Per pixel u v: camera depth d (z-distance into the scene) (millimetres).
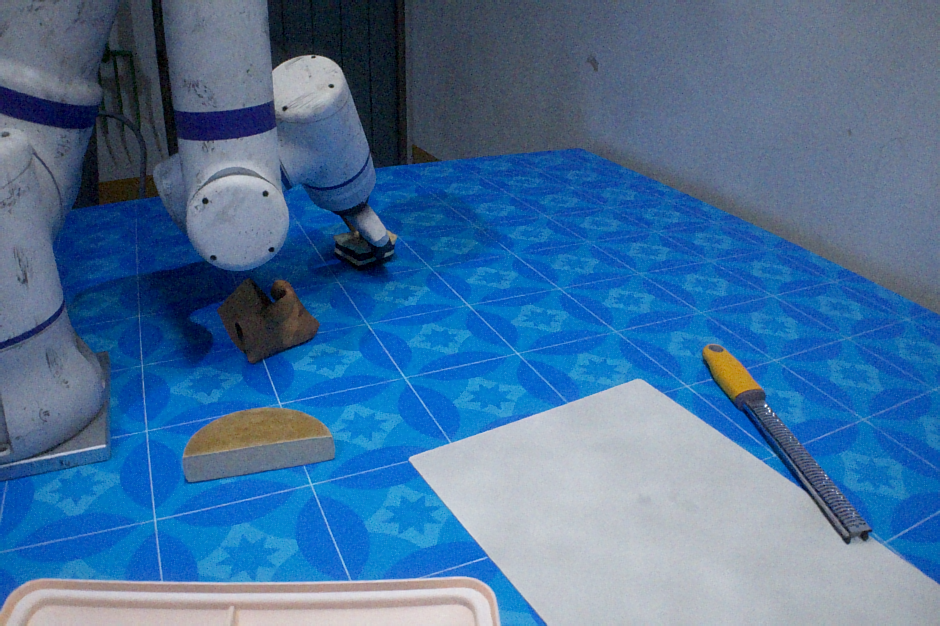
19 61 653
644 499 614
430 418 730
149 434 696
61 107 686
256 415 683
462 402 757
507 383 791
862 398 754
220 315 899
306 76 781
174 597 340
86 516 585
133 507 599
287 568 543
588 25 1689
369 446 688
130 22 2337
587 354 848
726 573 531
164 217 1298
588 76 1735
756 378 796
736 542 562
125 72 2402
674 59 1436
